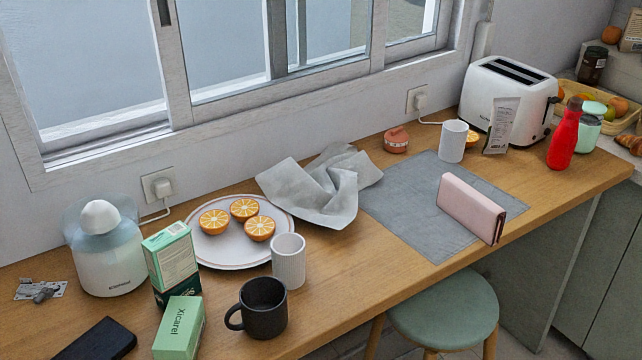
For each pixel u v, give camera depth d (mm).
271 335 1038
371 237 1293
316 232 1307
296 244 1161
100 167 1223
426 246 1267
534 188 1455
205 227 1253
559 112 1805
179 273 1075
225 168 1429
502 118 1501
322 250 1256
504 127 1520
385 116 1677
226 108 1353
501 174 1507
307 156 1575
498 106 1484
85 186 1231
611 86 1960
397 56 1646
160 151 1289
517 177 1496
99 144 1262
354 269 1207
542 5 1840
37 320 1089
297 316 1099
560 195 1430
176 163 1336
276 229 1295
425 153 1591
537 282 1971
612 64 1928
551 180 1485
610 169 1529
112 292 1118
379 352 2115
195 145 1341
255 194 1428
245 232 1293
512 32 1822
